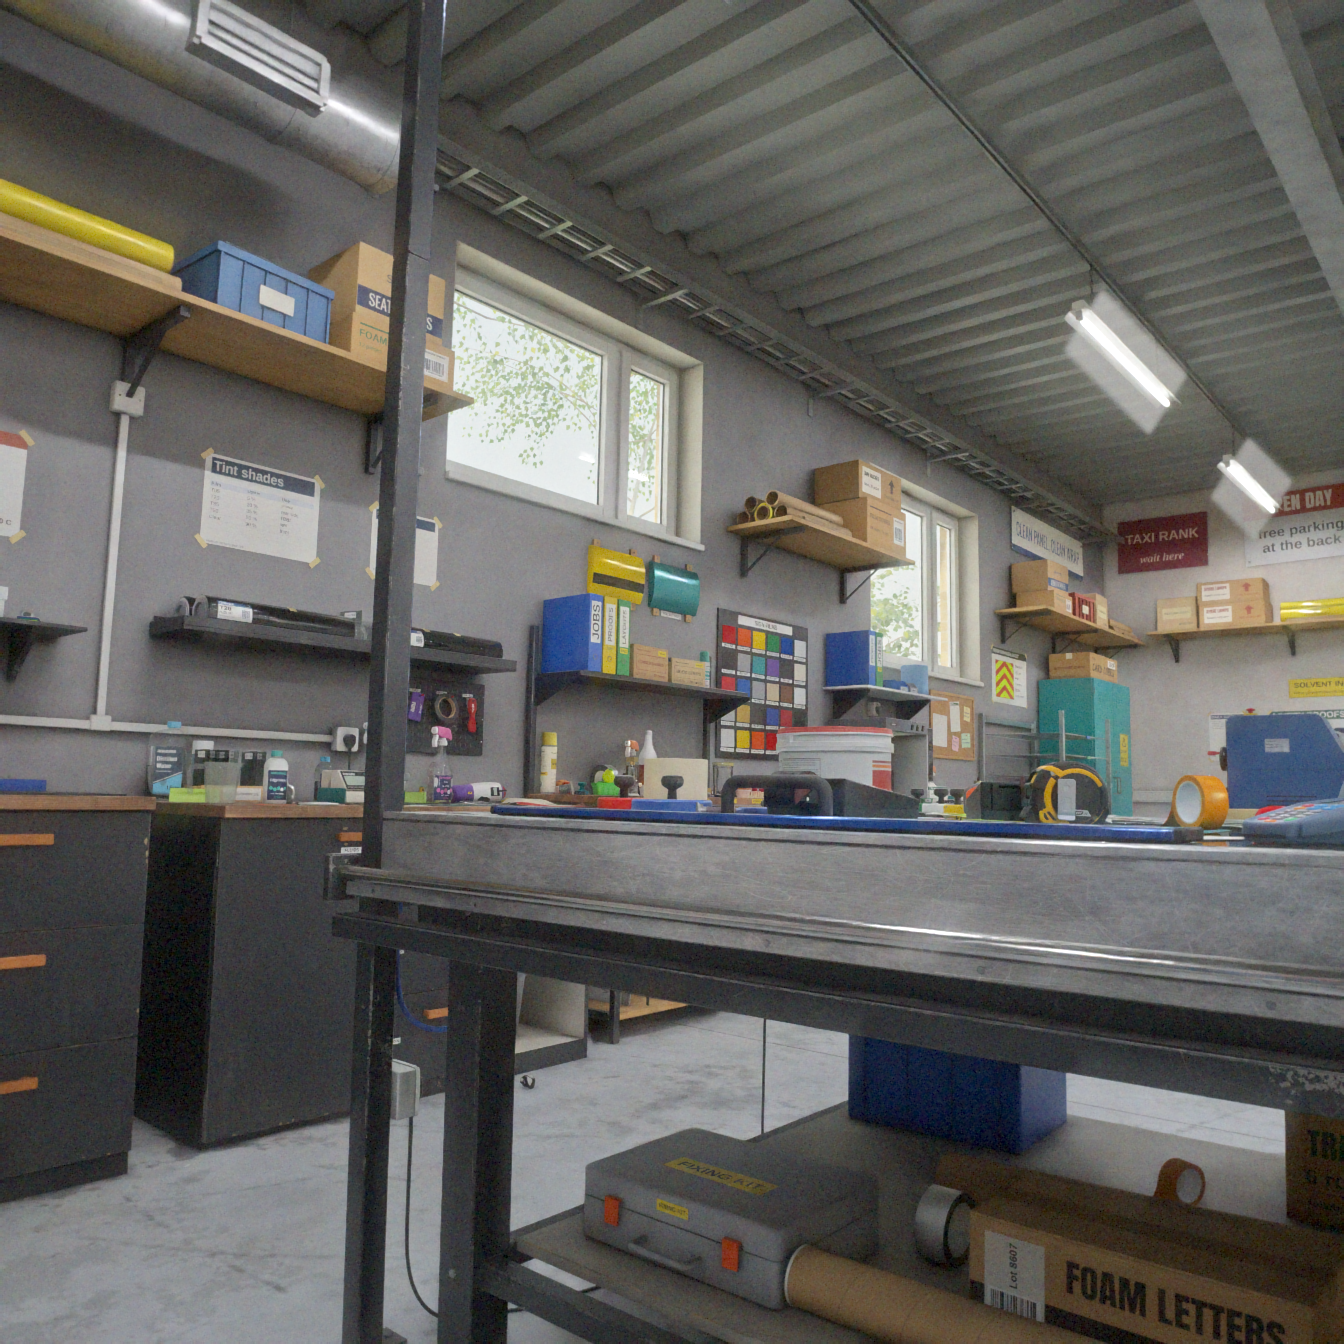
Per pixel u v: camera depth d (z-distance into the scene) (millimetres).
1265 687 9091
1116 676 9035
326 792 3264
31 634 2859
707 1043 3979
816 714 6127
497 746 4309
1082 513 8964
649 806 1618
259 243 3621
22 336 3029
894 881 1101
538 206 4326
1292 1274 1228
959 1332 1254
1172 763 9530
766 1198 1540
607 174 4795
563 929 1492
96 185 3208
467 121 4365
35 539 3031
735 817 1334
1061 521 9054
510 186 4162
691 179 4823
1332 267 4853
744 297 5815
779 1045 3967
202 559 3412
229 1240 2146
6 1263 1997
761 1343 1339
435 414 3885
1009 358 6851
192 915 2807
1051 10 3700
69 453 3115
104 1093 2448
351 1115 1768
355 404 3793
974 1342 1239
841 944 1109
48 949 2377
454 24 3937
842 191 4893
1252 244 5244
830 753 1621
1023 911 1010
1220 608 9017
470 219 4350
